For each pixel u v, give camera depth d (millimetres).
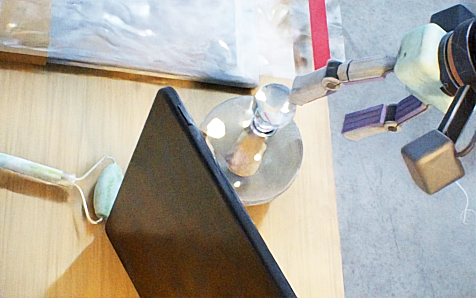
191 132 587
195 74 829
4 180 749
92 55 811
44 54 798
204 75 831
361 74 639
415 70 601
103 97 807
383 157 1941
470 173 1979
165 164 623
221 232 588
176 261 655
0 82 788
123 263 736
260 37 880
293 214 802
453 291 1836
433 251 1867
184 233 631
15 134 770
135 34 832
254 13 879
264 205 799
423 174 545
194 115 822
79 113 794
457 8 620
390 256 1837
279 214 798
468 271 1866
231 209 570
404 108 670
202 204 597
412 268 1837
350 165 1911
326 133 849
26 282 715
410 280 1823
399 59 613
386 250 1841
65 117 789
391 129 682
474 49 582
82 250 739
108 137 791
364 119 695
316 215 807
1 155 741
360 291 1785
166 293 686
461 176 550
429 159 543
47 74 804
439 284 1835
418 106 653
